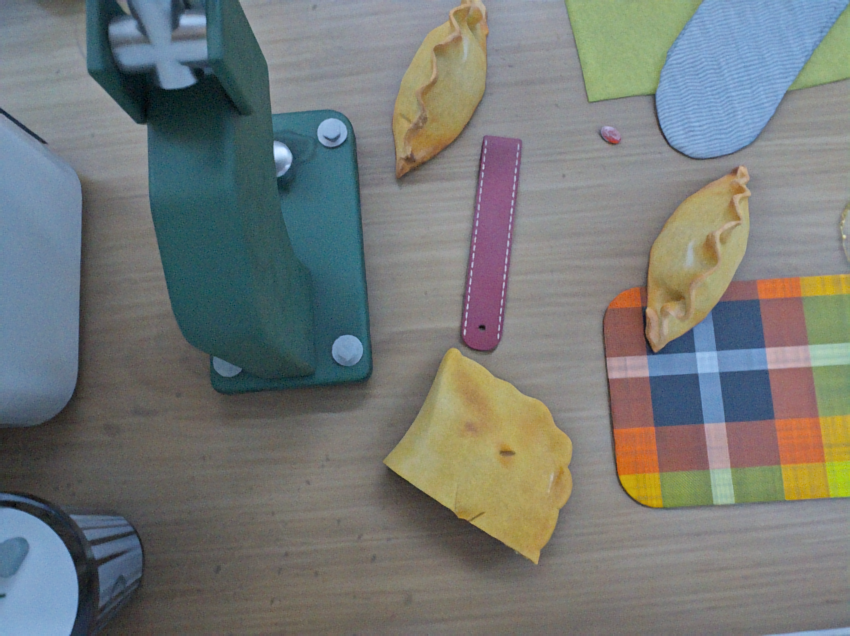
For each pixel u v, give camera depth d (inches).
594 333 16.36
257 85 11.76
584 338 16.34
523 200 16.86
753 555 15.57
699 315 15.93
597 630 15.36
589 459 15.92
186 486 15.89
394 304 16.50
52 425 16.13
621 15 17.55
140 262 16.70
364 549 15.65
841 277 16.41
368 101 17.28
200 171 9.79
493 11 17.62
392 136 17.13
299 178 16.15
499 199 16.75
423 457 14.83
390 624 15.41
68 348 15.54
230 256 10.02
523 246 16.69
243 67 9.80
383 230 16.77
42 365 14.47
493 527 14.59
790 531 15.65
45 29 17.63
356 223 16.01
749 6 17.26
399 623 15.41
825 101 17.19
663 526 15.68
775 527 15.66
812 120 17.11
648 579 15.51
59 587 12.46
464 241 16.72
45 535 12.59
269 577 15.58
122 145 17.15
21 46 17.57
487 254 16.54
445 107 16.18
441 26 16.68
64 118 17.27
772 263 16.58
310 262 15.85
